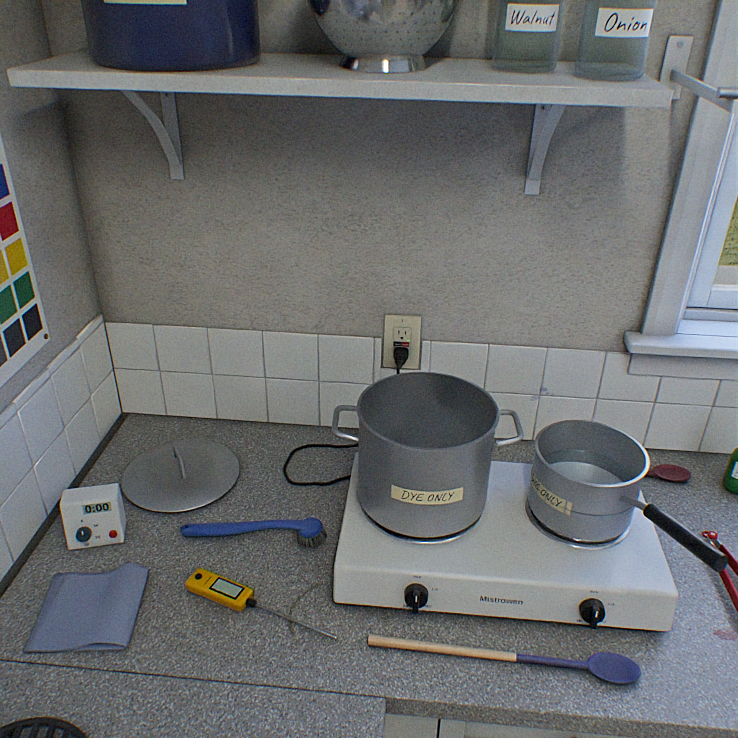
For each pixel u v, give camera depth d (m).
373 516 1.099
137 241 1.323
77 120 1.219
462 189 1.215
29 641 1.015
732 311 1.354
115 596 1.062
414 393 1.185
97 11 0.911
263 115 1.184
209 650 1.009
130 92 1.030
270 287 1.345
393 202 1.238
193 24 0.906
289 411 1.480
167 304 1.385
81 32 1.146
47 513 1.235
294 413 1.481
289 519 1.190
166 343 1.424
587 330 1.327
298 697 0.945
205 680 0.970
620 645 1.027
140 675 0.970
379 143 1.189
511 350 1.357
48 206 1.186
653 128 1.136
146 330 1.413
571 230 1.233
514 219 1.233
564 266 1.268
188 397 1.486
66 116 1.217
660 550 1.082
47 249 1.192
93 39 0.943
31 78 0.935
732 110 0.854
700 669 0.995
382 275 1.310
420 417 1.211
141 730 0.901
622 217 1.213
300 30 1.113
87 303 1.344
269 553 1.174
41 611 1.061
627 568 1.048
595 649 1.021
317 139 1.196
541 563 1.054
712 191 1.169
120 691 0.949
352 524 1.120
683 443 1.426
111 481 1.327
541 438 1.135
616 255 1.248
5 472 1.100
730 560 1.153
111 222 1.309
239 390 1.465
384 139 1.185
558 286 1.288
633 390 1.376
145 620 1.052
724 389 1.355
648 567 1.051
